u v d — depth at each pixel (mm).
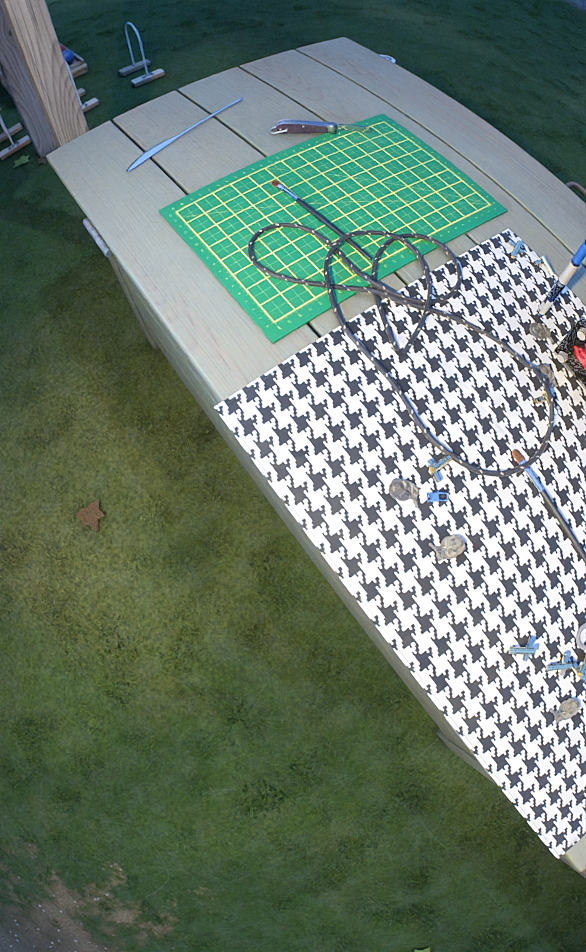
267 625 984
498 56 1618
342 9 1724
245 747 913
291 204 549
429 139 596
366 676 954
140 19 1740
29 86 1098
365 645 972
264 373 489
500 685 405
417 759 902
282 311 505
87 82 1542
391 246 531
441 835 847
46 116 778
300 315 504
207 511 1048
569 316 511
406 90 636
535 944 723
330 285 502
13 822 836
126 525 1039
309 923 784
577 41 1794
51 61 643
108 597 997
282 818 868
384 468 462
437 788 881
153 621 985
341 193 555
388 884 814
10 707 921
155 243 538
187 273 524
